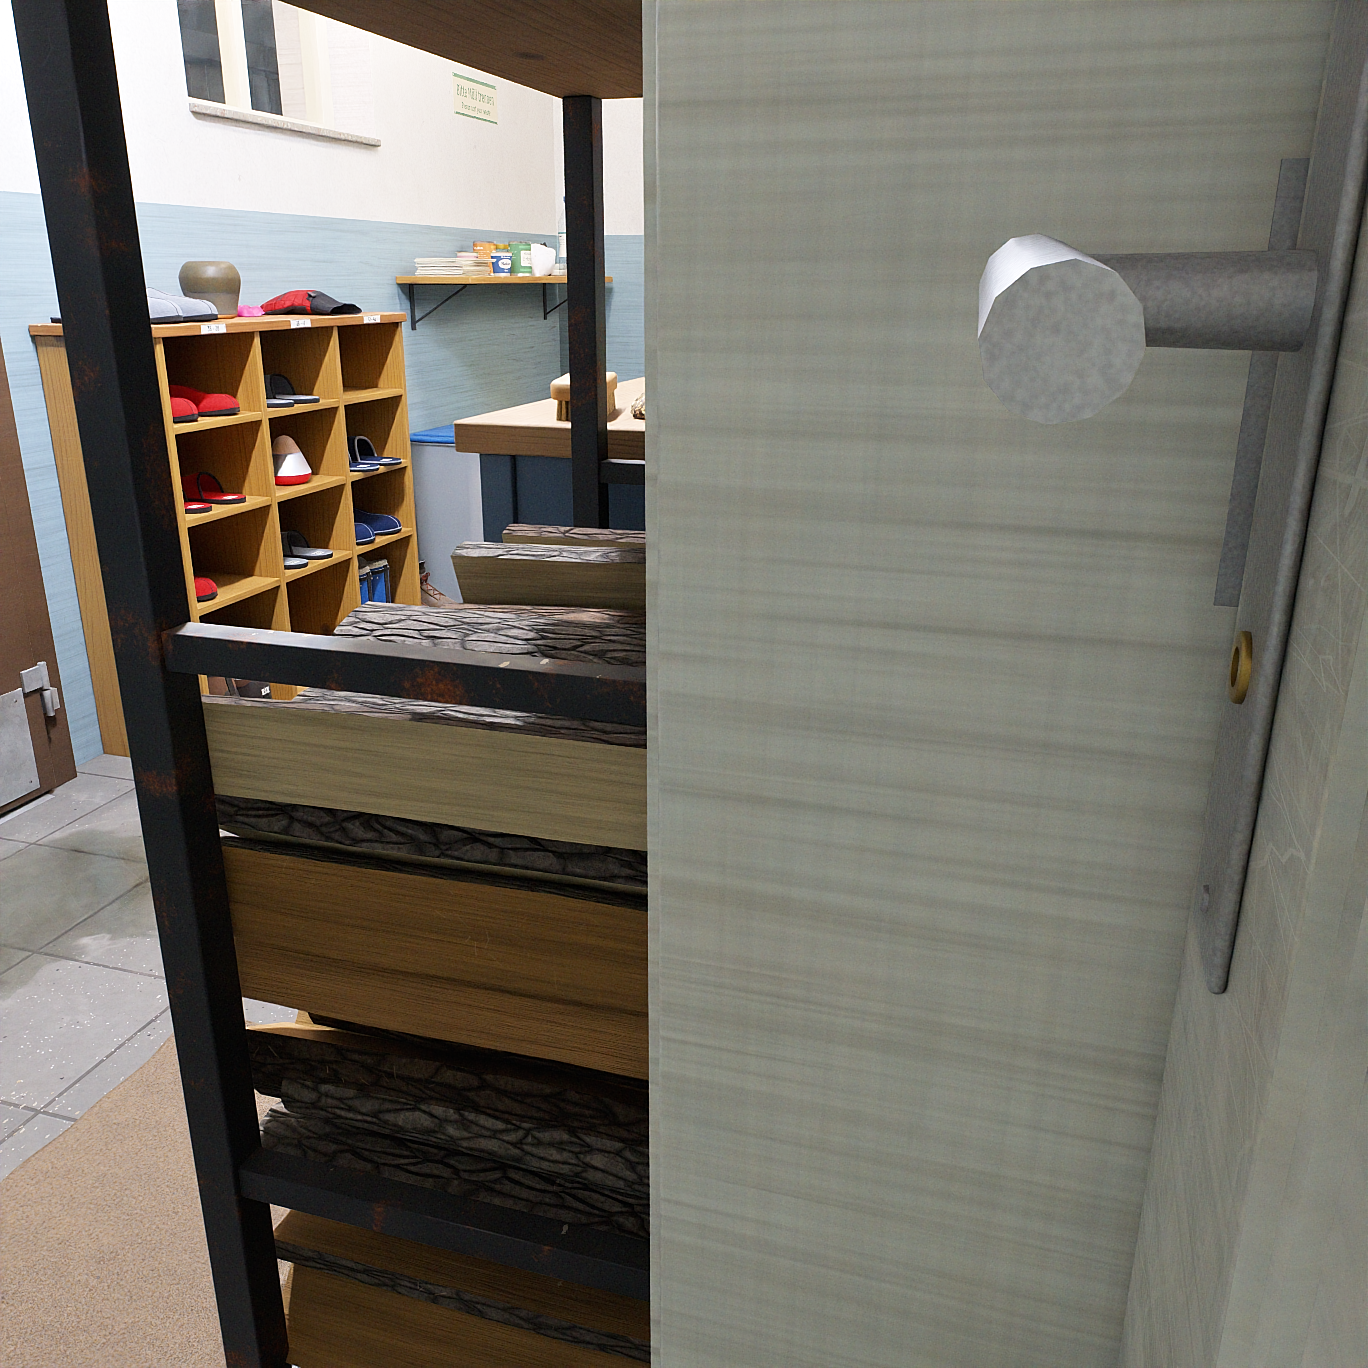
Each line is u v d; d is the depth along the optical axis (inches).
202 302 95.41
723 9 11.74
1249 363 11.32
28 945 74.25
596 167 44.73
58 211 22.40
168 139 104.11
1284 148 10.71
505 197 165.87
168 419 91.45
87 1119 58.28
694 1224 16.68
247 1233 30.16
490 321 165.31
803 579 13.30
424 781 25.62
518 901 25.87
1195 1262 10.42
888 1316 16.15
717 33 11.83
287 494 106.74
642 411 52.05
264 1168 29.48
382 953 27.27
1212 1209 9.91
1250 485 11.60
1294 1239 8.31
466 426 51.75
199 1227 52.00
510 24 31.43
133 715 25.70
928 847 13.85
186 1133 57.50
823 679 13.60
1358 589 7.37
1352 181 8.22
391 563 130.43
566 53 35.51
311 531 118.32
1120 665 12.55
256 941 29.59
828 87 11.68
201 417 98.13
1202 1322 9.83
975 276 11.81
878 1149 15.36
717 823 14.59
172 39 103.38
